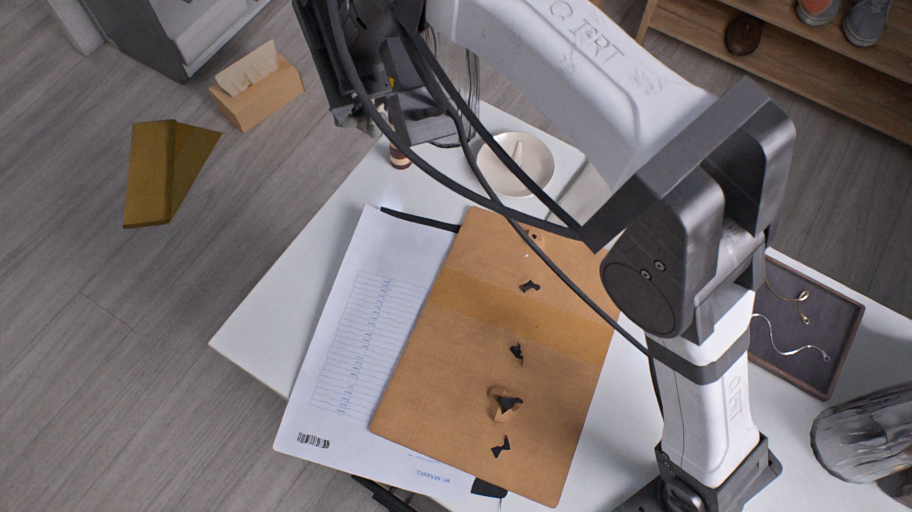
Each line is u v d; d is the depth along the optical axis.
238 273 1.748
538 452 0.690
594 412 0.713
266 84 1.906
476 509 0.670
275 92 1.920
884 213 1.834
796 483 0.681
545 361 0.733
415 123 0.502
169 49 1.832
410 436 0.696
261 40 2.099
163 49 1.846
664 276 0.357
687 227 0.316
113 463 1.536
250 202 1.841
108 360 1.643
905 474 0.670
